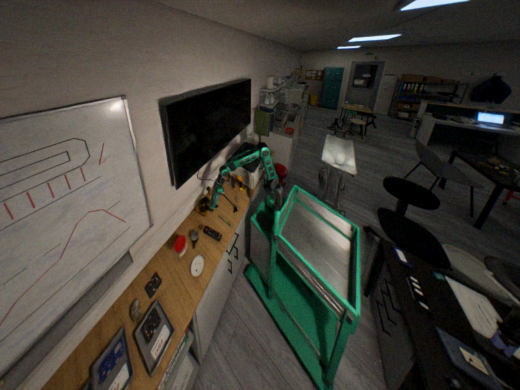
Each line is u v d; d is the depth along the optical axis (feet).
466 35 7.660
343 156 5.513
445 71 12.789
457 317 2.350
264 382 2.834
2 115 1.402
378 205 6.167
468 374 1.907
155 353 2.012
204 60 3.737
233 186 4.561
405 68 14.224
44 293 1.755
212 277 2.894
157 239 2.960
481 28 5.702
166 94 2.906
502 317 2.344
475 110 9.577
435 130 10.821
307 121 14.412
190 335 2.634
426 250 3.733
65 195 1.811
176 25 2.920
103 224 2.200
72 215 1.889
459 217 5.660
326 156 5.528
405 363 2.402
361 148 10.023
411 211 5.907
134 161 2.486
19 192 1.516
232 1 2.619
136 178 2.549
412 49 13.706
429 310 2.383
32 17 1.482
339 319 2.180
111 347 2.062
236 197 4.194
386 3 2.843
